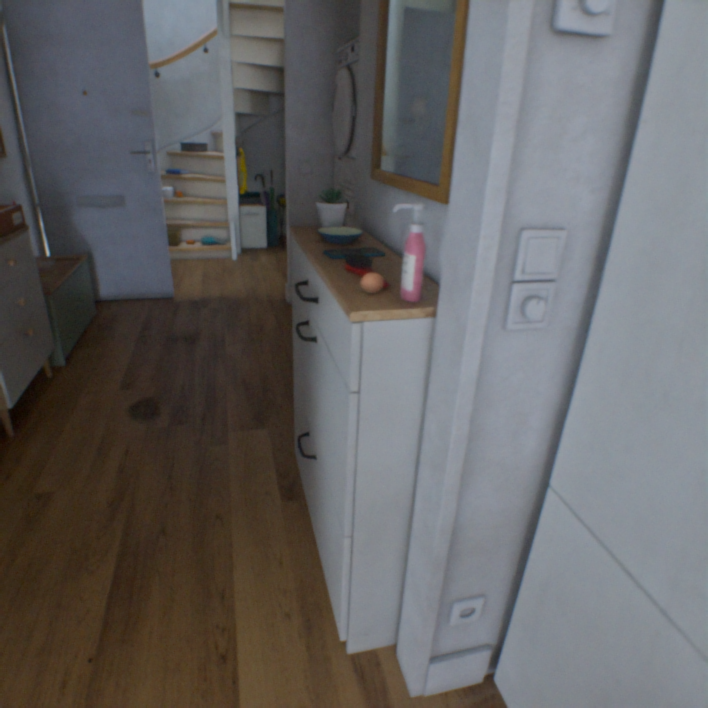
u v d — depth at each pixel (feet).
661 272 2.197
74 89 10.705
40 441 7.113
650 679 2.388
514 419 3.001
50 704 3.827
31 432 7.310
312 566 5.262
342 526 3.773
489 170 2.261
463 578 3.548
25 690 3.912
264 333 11.183
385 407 3.294
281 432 7.581
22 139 10.784
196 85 18.251
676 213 2.092
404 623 4.053
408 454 3.516
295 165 11.728
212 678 4.111
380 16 4.261
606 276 2.536
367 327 3.009
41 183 11.348
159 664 4.198
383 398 3.259
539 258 2.519
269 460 6.931
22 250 7.659
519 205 2.408
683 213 2.058
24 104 10.603
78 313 10.436
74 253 12.172
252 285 14.527
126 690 3.975
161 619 4.601
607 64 2.209
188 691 3.999
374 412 3.290
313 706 3.936
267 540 5.575
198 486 6.370
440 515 3.151
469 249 2.509
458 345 2.716
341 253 4.182
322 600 4.876
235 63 15.513
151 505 6.011
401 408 3.329
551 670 3.233
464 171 2.494
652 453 2.319
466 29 2.896
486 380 2.821
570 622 3.010
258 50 15.770
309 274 4.445
